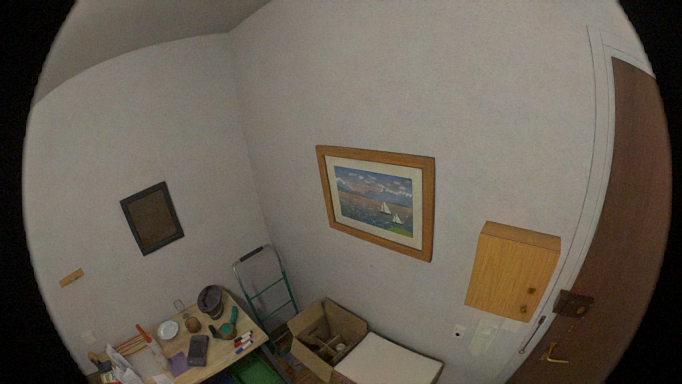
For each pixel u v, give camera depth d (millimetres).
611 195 372
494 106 579
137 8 485
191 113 1265
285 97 1139
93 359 508
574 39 340
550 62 422
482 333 766
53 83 398
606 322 376
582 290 474
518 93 519
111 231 947
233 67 1384
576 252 495
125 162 995
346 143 989
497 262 625
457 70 610
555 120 471
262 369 1616
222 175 1495
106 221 920
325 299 1508
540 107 490
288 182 1375
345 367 1067
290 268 1807
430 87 685
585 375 401
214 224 1493
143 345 951
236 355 1039
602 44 270
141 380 674
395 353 1112
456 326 906
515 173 599
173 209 1243
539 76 460
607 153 369
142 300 1096
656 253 198
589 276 452
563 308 515
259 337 1170
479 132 636
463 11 521
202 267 1447
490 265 644
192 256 1387
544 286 528
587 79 359
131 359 799
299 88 1054
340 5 759
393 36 692
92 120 776
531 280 557
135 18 550
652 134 203
